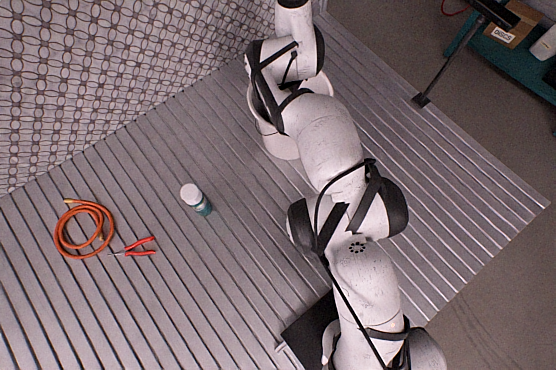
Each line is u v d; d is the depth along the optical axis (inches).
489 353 66.54
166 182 42.39
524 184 42.16
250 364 34.66
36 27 29.46
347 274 16.67
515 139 84.53
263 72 22.89
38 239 39.65
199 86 47.96
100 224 39.22
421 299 37.02
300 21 23.23
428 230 39.96
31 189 42.03
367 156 43.68
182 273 38.13
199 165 43.76
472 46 88.35
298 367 34.96
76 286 37.63
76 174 42.79
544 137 84.67
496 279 71.77
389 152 43.90
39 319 36.74
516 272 72.33
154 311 36.61
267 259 38.71
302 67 24.25
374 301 16.55
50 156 41.29
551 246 74.45
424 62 93.89
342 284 17.11
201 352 35.08
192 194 33.95
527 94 89.55
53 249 39.20
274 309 37.11
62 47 32.02
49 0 28.56
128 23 34.36
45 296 37.31
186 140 44.63
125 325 36.09
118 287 37.57
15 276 38.13
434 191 41.83
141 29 35.83
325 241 17.85
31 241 39.57
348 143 17.33
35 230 40.06
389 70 48.97
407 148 44.12
